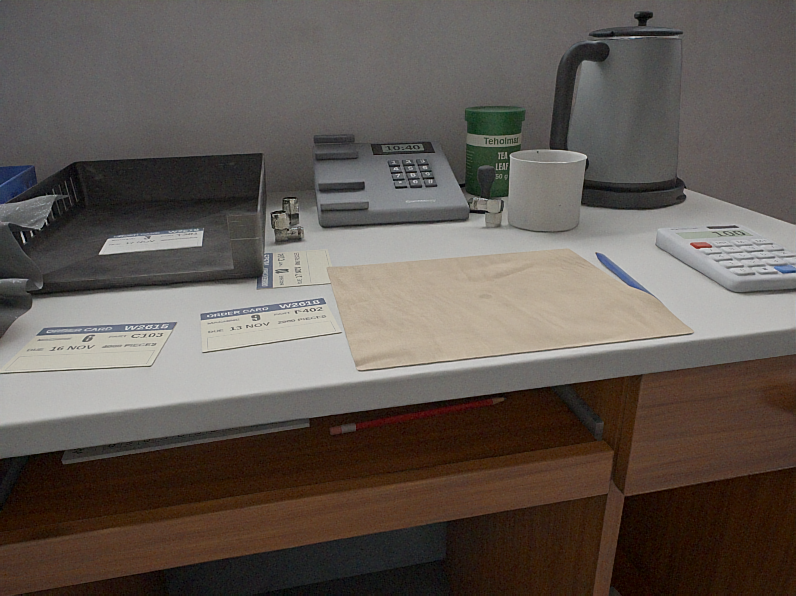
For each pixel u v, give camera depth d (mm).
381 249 679
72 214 803
